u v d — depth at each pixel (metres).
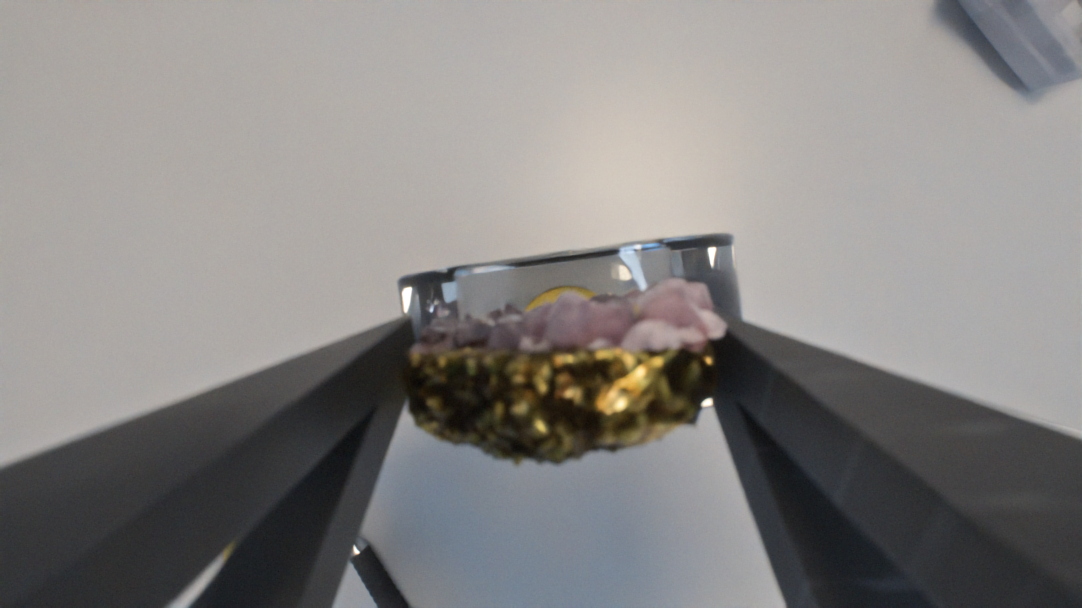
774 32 0.210
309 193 0.226
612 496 0.222
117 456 0.053
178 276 0.231
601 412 0.072
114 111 0.230
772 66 0.210
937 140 0.207
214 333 0.231
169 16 0.227
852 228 0.211
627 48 0.214
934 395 0.059
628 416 0.073
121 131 0.230
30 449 0.240
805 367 0.068
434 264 0.223
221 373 0.232
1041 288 0.207
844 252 0.211
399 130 0.222
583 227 0.218
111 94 0.230
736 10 0.210
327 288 0.227
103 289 0.234
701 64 0.212
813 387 0.063
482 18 0.217
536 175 0.219
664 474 0.220
